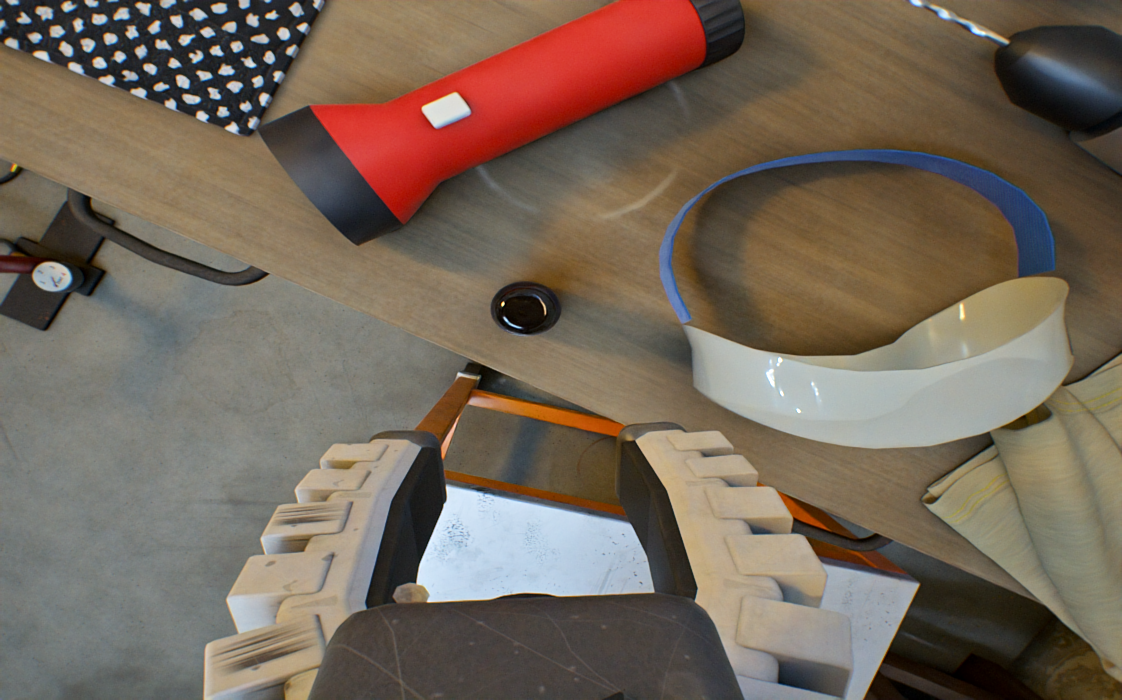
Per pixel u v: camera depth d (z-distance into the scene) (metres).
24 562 1.150
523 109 0.261
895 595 0.511
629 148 0.309
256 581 0.086
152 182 0.303
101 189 0.302
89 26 0.287
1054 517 0.320
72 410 1.110
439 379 1.128
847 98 0.310
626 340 0.324
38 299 1.067
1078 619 0.342
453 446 1.148
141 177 0.302
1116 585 0.328
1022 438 0.310
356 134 0.246
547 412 0.937
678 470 0.114
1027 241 0.294
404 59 0.299
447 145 0.261
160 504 1.143
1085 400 0.335
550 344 0.323
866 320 0.328
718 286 0.322
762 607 0.080
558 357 0.324
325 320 1.104
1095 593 0.326
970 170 0.293
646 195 0.313
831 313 0.326
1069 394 0.330
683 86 0.306
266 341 1.105
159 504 1.143
